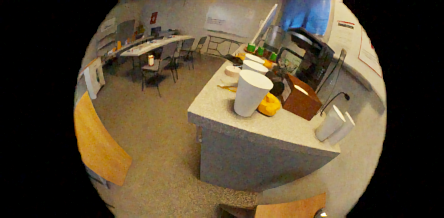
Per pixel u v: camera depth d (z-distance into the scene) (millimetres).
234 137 255
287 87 326
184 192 695
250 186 644
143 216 277
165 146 965
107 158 297
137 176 589
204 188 784
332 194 163
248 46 807
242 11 2191
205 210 614
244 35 2764
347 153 205
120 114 952
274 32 923
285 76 370
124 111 1018
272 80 319
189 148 1046
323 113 429
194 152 1031
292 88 285
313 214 131
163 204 516
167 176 749
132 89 1364
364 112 145
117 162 424
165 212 456
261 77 239
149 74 1810
